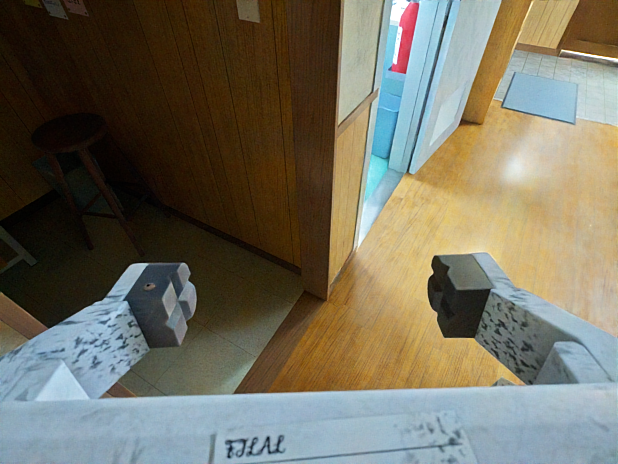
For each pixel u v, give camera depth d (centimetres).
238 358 143.4
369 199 212.8
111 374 8.1
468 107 272.0
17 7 142.1
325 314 157.7
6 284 168.2
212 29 100.3
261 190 141.4
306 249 141.1
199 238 189.7
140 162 179.0
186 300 9.5
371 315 157.5
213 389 134.8
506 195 216.0
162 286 8.4
